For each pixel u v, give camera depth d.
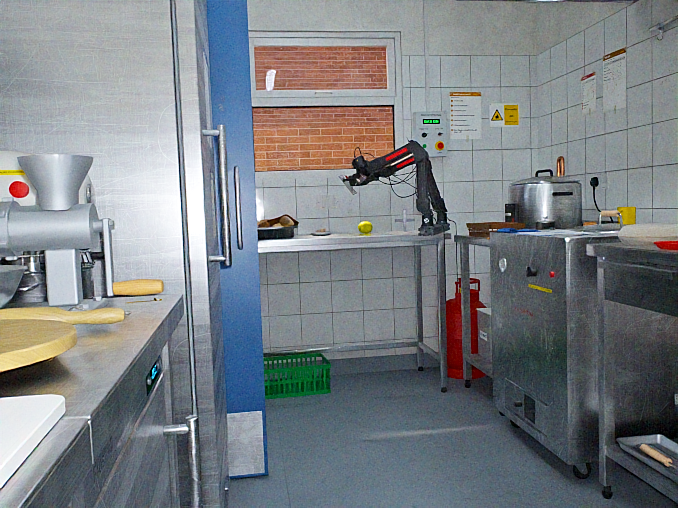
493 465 2.573
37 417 0.457
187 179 1.671
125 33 1.626
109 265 1.054
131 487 0.817
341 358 4.076
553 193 3.252
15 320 0.771
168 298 1.177
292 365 3.908
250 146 2.449
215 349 1.847
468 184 4.128
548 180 3.285
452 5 4.039
